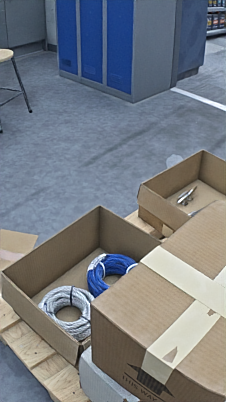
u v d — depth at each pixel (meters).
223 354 0.399
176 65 2.756
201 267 0.532
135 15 2.187
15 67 2.266
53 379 0.827
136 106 2.549
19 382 0.938
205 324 0.443
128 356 0.471
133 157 1.982
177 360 0.400
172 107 2.536
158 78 2.662
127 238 1.090
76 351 0.739
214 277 0.513
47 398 0.893
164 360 0.402
